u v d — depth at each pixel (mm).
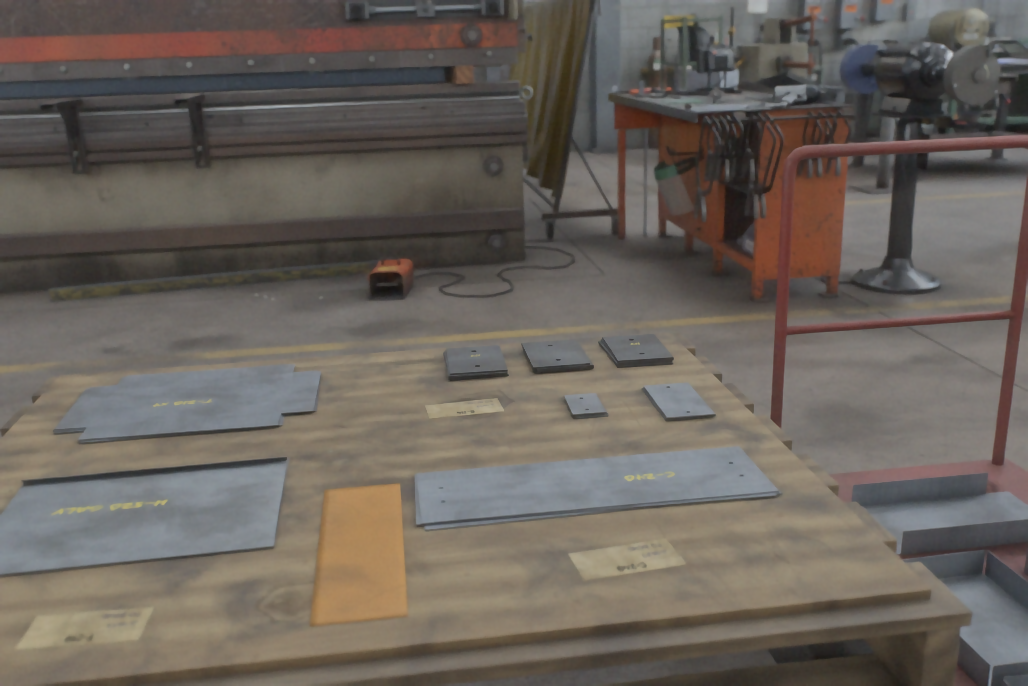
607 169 8816
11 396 3483
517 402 1591
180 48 4841
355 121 5008
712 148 4793
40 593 1075
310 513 1238
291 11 4865
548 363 1738
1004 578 1699
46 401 1665
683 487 1263
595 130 10226
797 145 4192
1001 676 1436
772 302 4365
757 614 1008
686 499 1231
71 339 4148
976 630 1594
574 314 4278
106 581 1095
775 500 1233
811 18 6765
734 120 4020
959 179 7616
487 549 1137
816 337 3853
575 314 4277
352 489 1299
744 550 1117
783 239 1963
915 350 3662
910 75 4180
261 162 5013
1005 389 2136
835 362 3559
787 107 4140
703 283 4732
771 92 5008
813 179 4247
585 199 7250
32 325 4379
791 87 4212
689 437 1432
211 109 4932
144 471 1361
